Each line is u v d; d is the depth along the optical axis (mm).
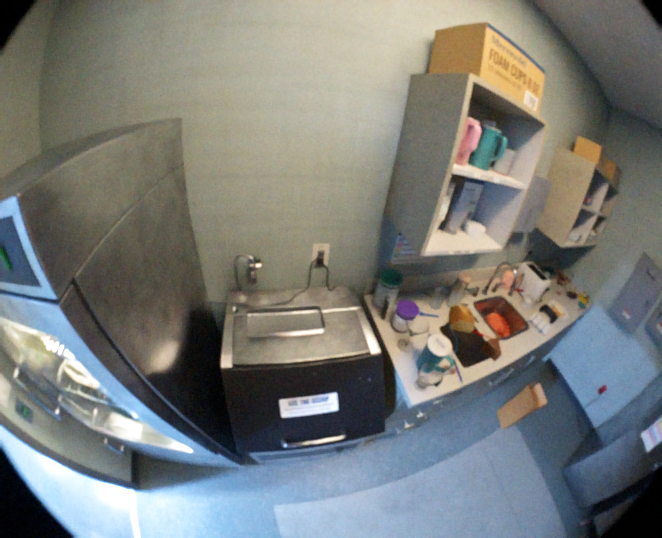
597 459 470
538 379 1671
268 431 667
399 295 1264
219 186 774
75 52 264
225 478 909
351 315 989
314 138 768
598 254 1347
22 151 264
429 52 653
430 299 1262
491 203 903
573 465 663
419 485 998
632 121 711
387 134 815
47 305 146
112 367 252
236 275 999
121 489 493
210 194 780
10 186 93
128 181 348
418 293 1294
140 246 413
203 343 826
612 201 1135
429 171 677
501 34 398
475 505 782
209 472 910
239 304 939
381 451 1231
